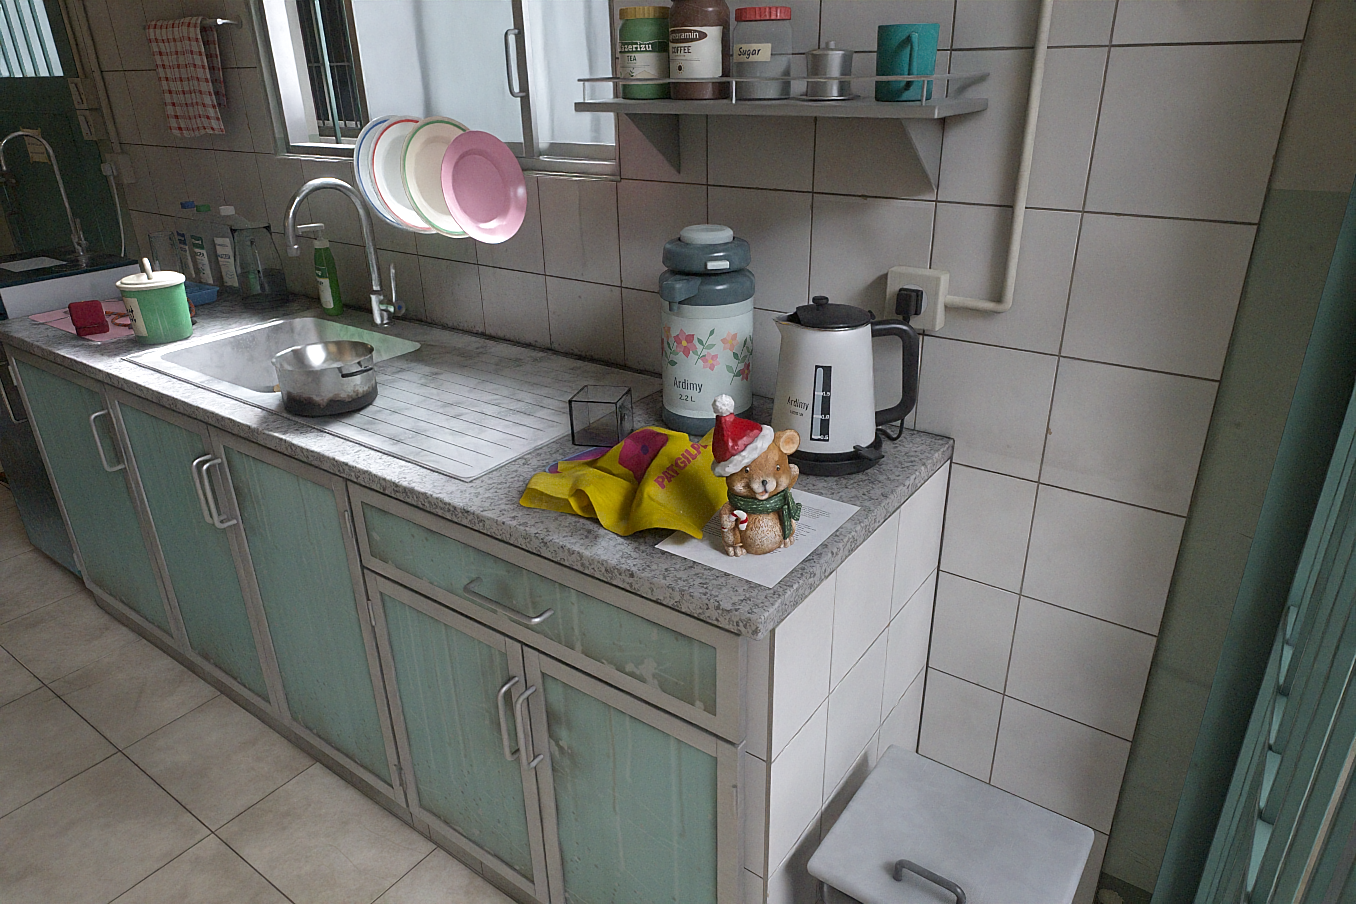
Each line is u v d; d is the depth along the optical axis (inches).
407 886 64.46
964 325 51.66
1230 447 45.87
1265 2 38.72
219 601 75.34
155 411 69.14
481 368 68.81
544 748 52.25
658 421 58.26
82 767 76.23
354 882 64.89
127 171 104.49
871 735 54.59
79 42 102.84
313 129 89.16
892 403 56.16
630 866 51.44
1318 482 39.86
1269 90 39.68
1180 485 47.62
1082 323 47.76
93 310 78.89
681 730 44.08
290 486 60.38
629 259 64.84
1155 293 45.17
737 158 56.73
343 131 248.25
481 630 51.91
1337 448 38.15
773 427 51.99
